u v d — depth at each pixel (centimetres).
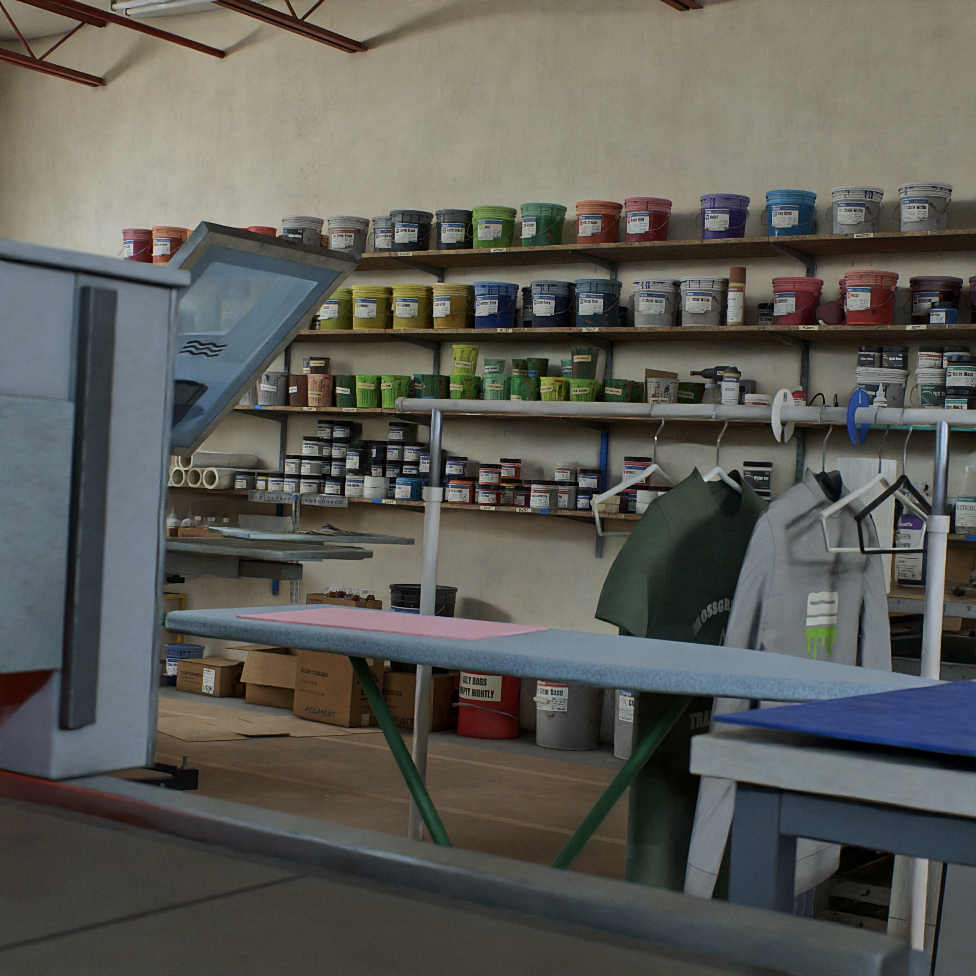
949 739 126.5
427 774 627.3
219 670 806.6
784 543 255.9
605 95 736.7
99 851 100.8
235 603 852.3
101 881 93.6
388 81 805.0
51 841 102.8
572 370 698.7
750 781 130.7
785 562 256.7
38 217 943.6
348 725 729.2
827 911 355.1
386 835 104.0
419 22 795.4
